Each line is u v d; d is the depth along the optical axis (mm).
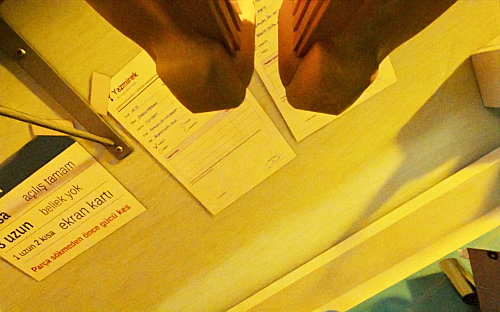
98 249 273
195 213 269
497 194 277
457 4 218
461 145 273
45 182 237
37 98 210
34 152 225
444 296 241
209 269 301
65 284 286
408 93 244
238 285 317
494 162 260
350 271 297
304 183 270
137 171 244
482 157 276
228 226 281
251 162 252
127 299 305
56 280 283
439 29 224
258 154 250
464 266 238
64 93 207
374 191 284
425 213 276
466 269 235
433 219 280
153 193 255
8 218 246
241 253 297
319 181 271
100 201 250
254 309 304
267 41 211
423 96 247
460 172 277
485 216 283
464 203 276
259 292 316
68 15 191
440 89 246
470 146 275
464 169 277
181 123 230
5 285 278
